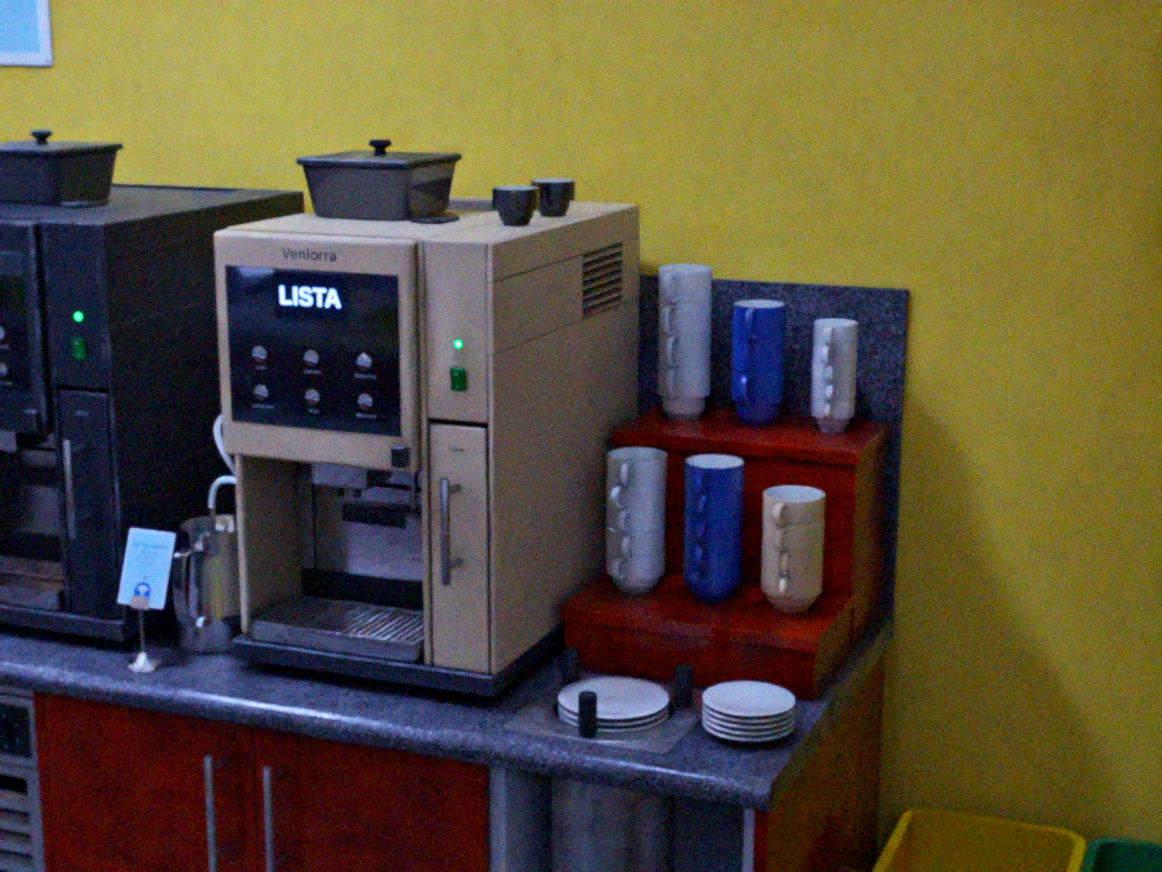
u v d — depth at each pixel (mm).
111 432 2502
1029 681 2703
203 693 2426
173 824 2534
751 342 2597
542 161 2820
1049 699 2697
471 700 2398
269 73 2967
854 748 2625
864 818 2739
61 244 2467
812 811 2406
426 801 2367
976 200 2583
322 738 2365
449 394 2291
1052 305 2574
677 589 2576
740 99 2681
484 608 2338
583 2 2740
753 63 2662
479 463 2296
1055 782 2721
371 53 2891
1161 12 2438
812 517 2432
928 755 2788
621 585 2554
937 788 2794
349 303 2303
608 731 2289
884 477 2698
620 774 2200
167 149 3072
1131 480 2584
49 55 3114
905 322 2648
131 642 2620
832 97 2629
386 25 2871
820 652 2405
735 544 2491
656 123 2737
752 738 2232
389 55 2880
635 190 2773
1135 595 2617
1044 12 2494
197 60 3013
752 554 2599
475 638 2353
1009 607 2691
